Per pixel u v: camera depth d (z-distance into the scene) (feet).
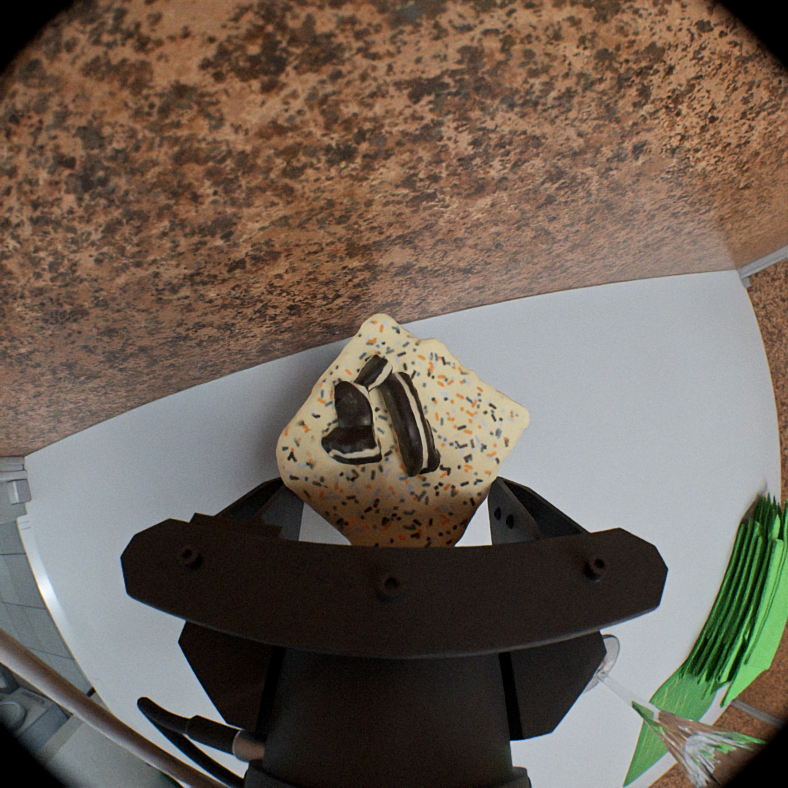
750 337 0.975
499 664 0.175
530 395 0.672
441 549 0.170
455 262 0.423
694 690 0.656
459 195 0.266
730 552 0.768
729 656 0.463
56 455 0.476
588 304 0.739
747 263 0.925
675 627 0.673
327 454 0.336
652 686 0.629
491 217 0.319
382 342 0.366
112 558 0.475
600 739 0.566
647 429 0.724
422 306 0.579
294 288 0.359
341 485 0.340
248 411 0.579
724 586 0.716
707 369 0.826
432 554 0.167
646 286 0.804
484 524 0.619
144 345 0.327
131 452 0.523
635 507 0.687
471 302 0.640
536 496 0.337
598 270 0.621
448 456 0.360
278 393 0.593
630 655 0.631
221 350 0.456
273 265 0.294
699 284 0.896
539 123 0.173
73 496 0.474
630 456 0.702
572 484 0.662
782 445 0.946
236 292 0.315
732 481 0.800
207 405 0.567
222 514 0.199
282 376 0.598
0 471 0.342
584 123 0.169
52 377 0.260
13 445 0.354
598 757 0.548
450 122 0.168
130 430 0.529
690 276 0.886
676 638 0.670
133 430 0.530
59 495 0.463
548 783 0.506
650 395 0.742
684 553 0.708
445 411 0.369
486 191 0.266
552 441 0.667
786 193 0.205
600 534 0.168
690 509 0.731
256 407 0.582
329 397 0.354
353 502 0.338
